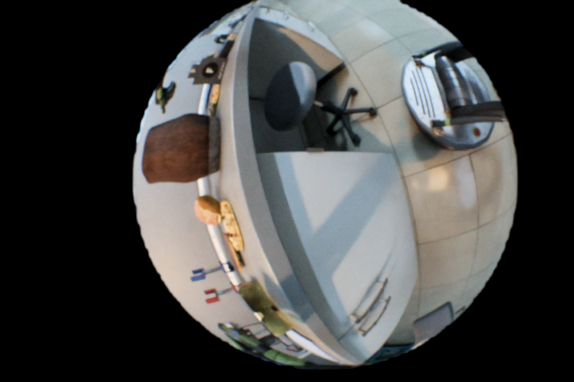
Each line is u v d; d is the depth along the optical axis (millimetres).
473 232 493
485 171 435
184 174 154
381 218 414
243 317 418
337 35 856
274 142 981
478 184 479
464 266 498
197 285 337
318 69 842
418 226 760
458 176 573
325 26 895
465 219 544
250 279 251
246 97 174
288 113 517
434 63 322
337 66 871
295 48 592
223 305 383
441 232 656
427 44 451
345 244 268
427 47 465
